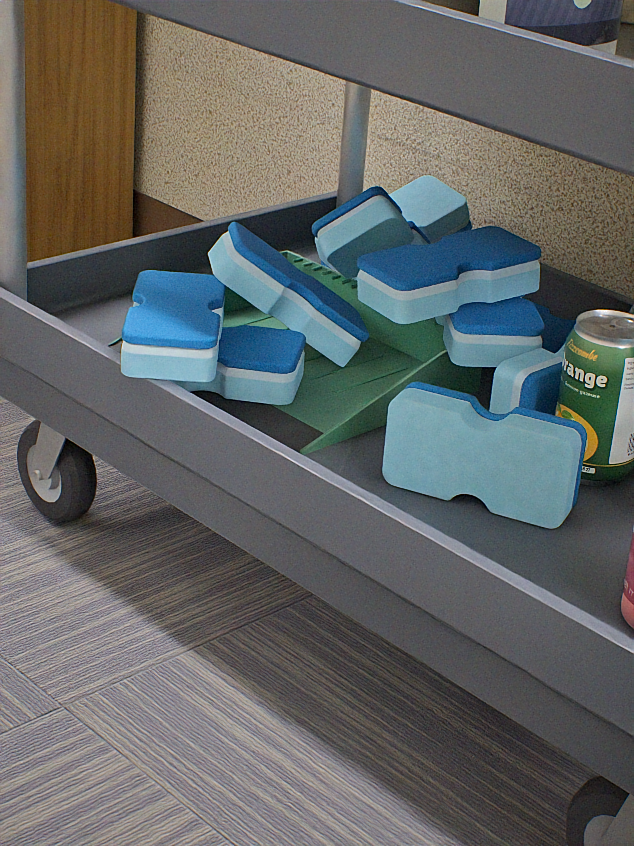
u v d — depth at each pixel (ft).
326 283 4.856
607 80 2.839
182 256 5.102
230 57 6.126
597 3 3.217
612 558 3.746
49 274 4.765
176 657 4.359
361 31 3.240
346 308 4.601
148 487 4.273
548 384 4.090
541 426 3.793
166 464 4.185
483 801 3.913
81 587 4.634
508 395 4.096
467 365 4.264
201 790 3.877
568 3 3.174
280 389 4.266
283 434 4.166
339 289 4.821
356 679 4.326
